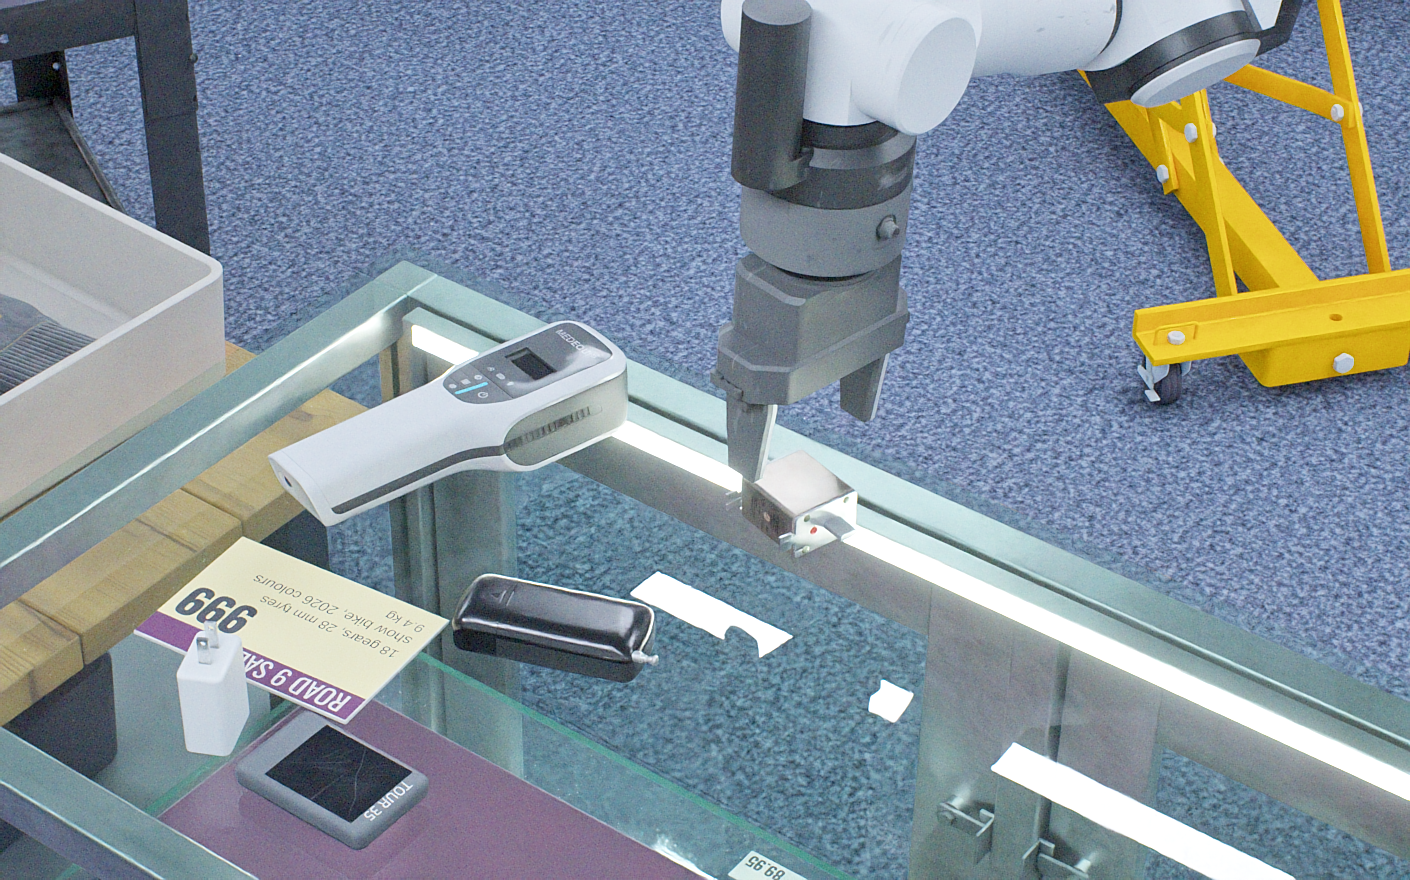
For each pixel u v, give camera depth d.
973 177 3.793
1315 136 3.894
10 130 3.474
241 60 4.015
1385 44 4.107
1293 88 3.562
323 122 3.881
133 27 2.782
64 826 1.434
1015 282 3.591
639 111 3.919
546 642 1.503
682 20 4.131
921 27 1.376
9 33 2.728
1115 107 3.845
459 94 3.948
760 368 1.495
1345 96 3.460
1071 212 3.726
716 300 3.547
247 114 3.895
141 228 2.050
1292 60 4.064
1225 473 3.277
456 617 1.517
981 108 3.940
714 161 3.815
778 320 1.489
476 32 4.092
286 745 1.437
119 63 4.003
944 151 3.846
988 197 3.753
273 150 3.820
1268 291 3.354
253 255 3.613
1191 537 3.181
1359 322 3.352
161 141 2.866
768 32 1.370
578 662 1.504
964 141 3.868
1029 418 3.358
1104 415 3.365
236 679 1.451
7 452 1.901
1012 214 3.720
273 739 1.441
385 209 3.705
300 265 3.596
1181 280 3.601
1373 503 3.237
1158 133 3.695
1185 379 3.427
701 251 3.637
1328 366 3.367
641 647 1.503
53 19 2.740
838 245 1.456
